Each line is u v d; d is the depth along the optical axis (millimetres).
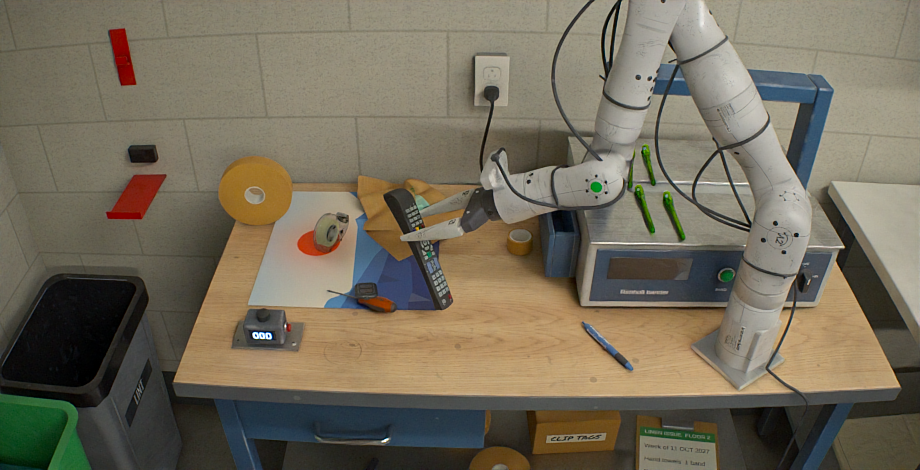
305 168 1733
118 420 1669
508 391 1219
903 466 1730
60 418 1228
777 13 1443
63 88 1614
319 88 1605
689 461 1856
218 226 1846
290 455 1900
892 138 1602
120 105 1641
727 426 1947
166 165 1739
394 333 1330
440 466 1875
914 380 1983
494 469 1845
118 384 1672
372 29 1518
